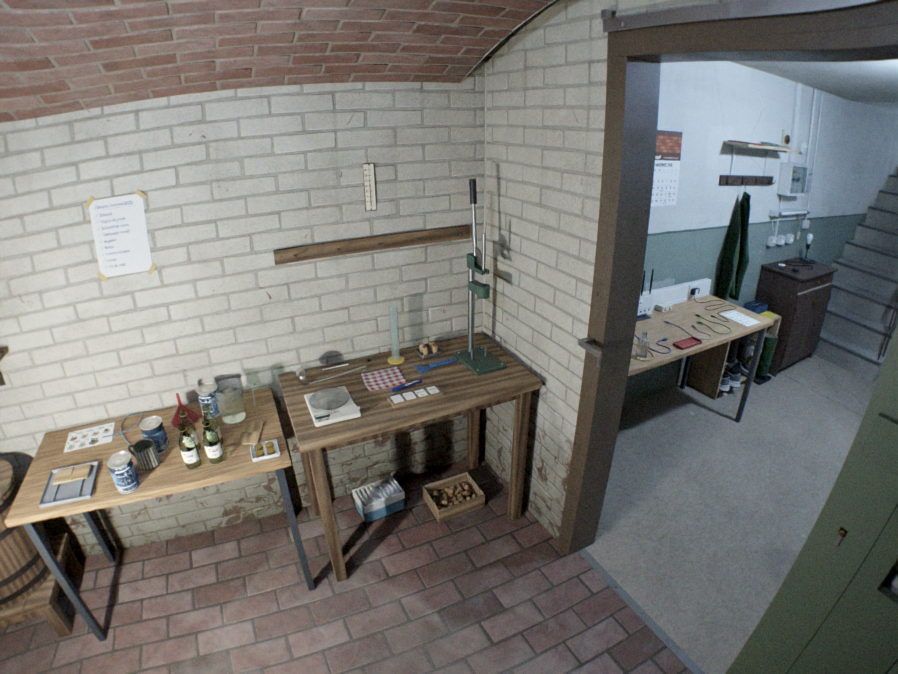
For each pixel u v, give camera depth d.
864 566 0.830
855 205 4.037
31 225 1.420
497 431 2.539
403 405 1.839
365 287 2.120
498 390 1.938
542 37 1.609
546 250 1.867
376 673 1.567
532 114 1.771
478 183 2.173
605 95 1.411
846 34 0.732
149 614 1.700
